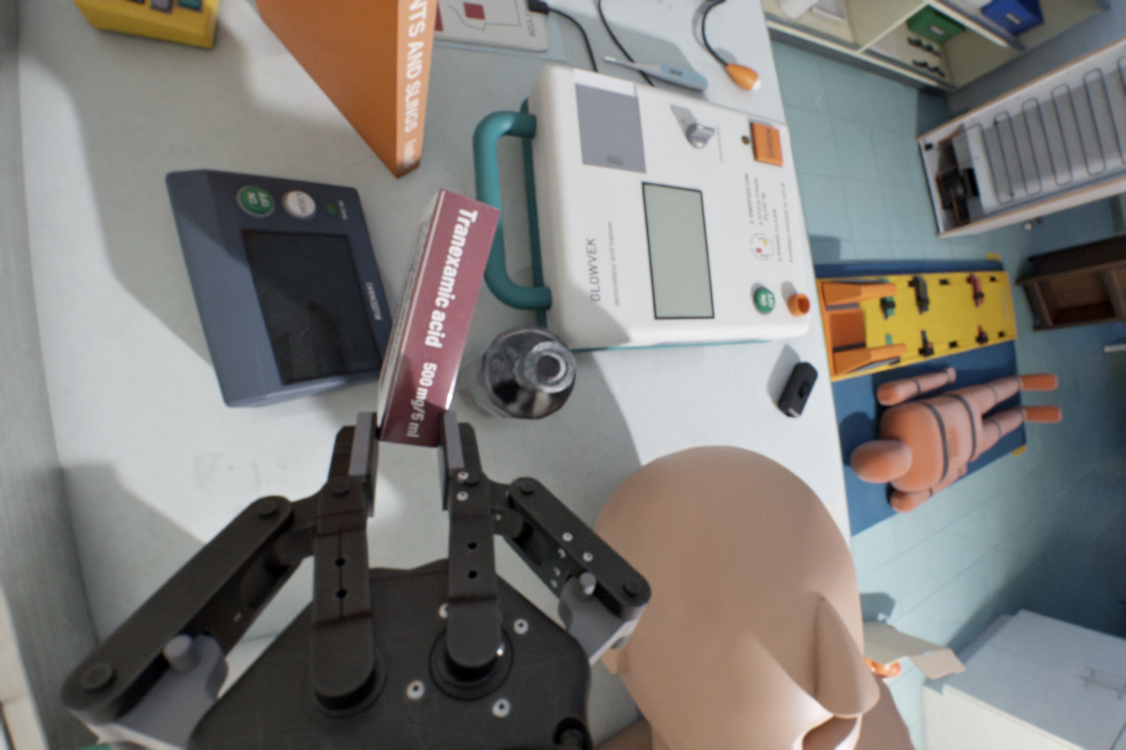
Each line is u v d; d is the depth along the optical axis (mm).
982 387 2006
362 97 268
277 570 121
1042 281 2489
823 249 1760
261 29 293
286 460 289
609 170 322
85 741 210
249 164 288
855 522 1712
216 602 96
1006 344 2381
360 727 81
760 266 382
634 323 326
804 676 201
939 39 2084
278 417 289
